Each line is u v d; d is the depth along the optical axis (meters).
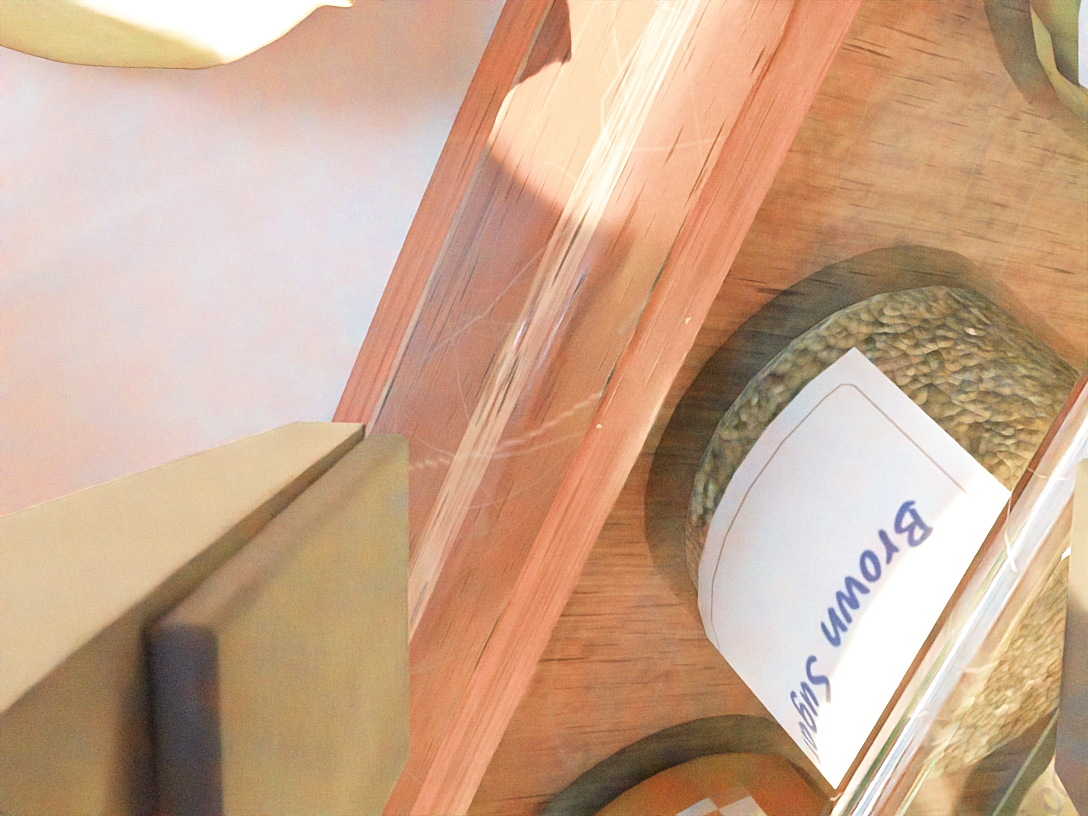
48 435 0.211
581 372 0.194
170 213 0.204
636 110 0.179
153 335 0.212
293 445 0.071
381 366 0.229
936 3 0.244
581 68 0.181
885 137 0.254
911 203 0.266
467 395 0.192
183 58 0.169
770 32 0.181
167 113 0.196
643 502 0.269
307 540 0.058
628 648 0.288
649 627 0.288
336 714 0.063
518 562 0.206
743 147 0.193
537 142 0.186
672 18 0.175
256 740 0.051
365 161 0.217
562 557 0.215
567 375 0.193
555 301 0.187
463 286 0.193
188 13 0.161
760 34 0.181
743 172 0.195
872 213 0.262
